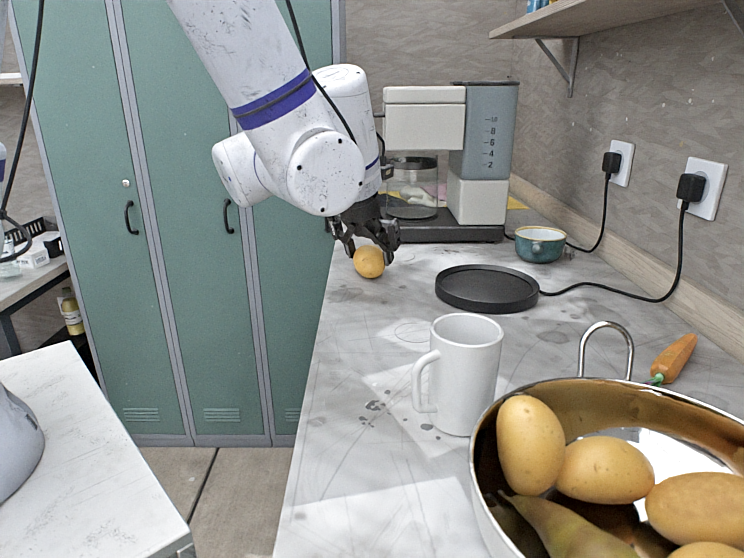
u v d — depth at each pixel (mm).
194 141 1357
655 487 386
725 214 673
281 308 1562
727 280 671
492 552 318
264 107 495
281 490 1606
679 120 772
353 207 803
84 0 1215
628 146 913
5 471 441
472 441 374
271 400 1704
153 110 1324
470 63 1684
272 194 694
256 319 1578
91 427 544
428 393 517
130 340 1611
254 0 453
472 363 458
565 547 324
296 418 1734
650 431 447
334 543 382
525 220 1306
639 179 894
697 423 420
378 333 713
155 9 1225
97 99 1312
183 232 1462
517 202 1499
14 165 542
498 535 304
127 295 1546
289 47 491
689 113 746
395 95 983
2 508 434
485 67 1688
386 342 687
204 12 443
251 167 640
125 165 1383
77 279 1525
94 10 1225
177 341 1612
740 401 545
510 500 402
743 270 640
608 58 999
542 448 376
